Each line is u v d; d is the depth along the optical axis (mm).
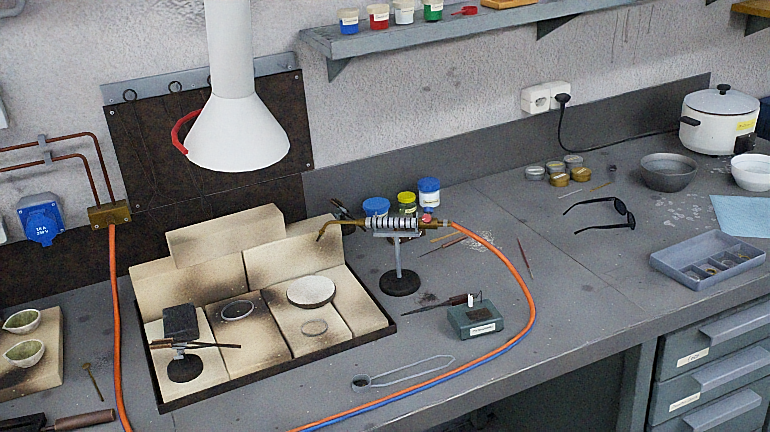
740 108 1810
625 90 1979
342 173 1690
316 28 1502
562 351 1233
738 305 1442
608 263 1470
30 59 1311
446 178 1831
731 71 2129
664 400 1460
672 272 1398
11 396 1219
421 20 1500
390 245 1599
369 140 1693
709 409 1538
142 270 1353
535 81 1831
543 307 1350
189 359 1201
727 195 1698
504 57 1758
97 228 1448
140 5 1351
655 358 1435
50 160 1365
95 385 1235
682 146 1971
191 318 1291
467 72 1730
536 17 1505
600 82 1927
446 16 1516
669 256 1471
